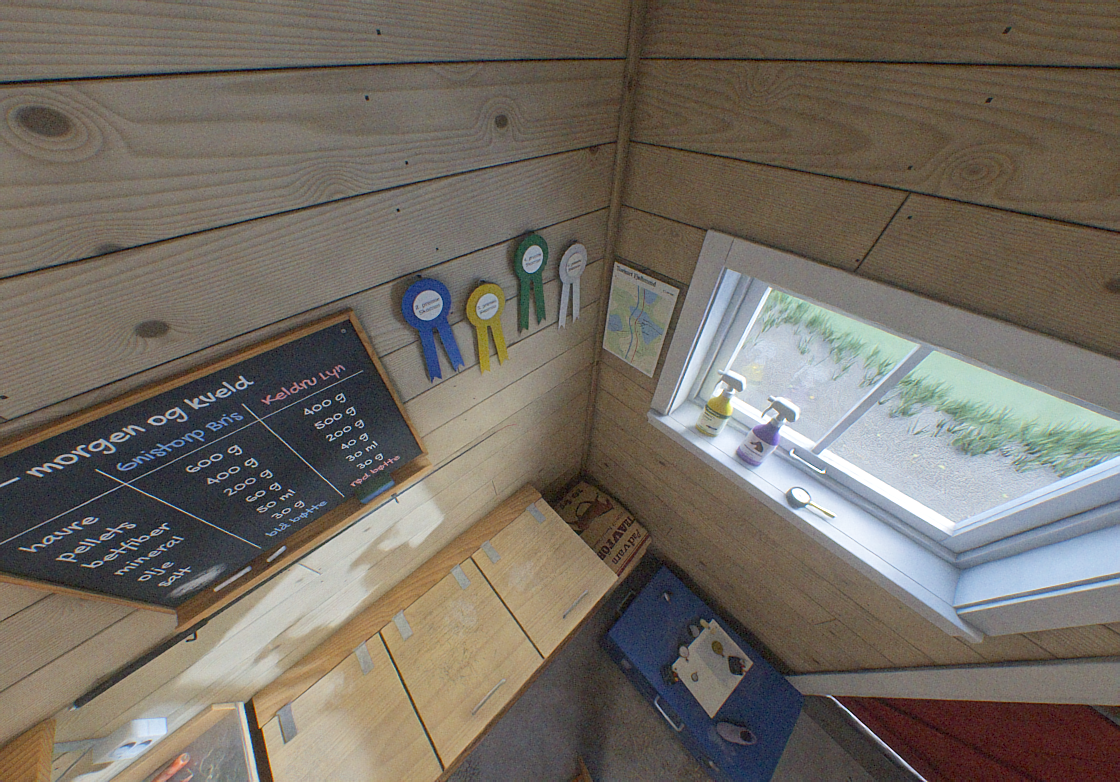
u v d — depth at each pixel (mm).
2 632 492
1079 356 452
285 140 415
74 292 366
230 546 672
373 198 517
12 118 287
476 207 642
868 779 1405
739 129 623
